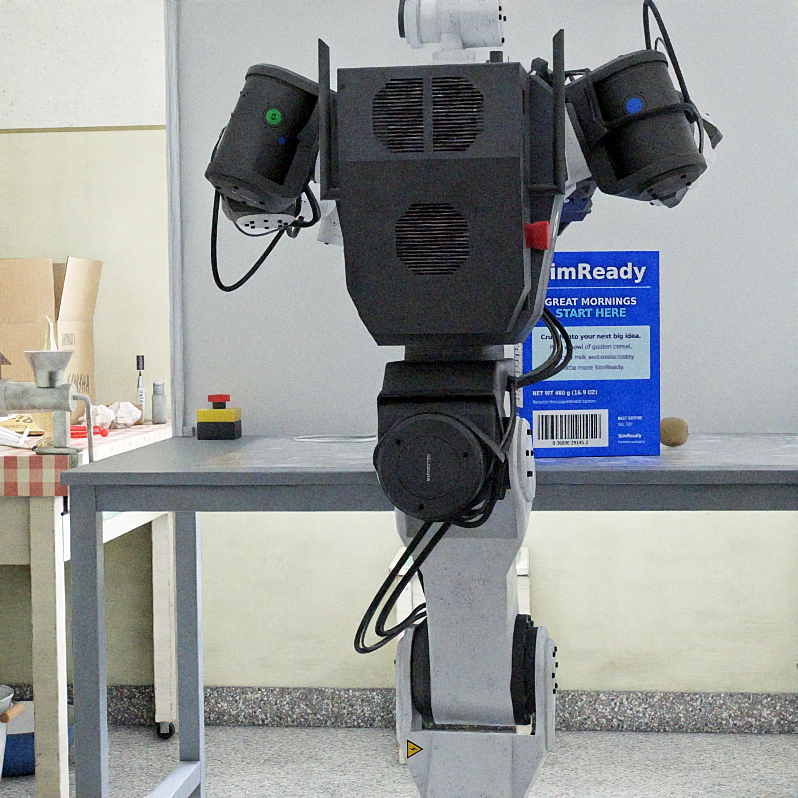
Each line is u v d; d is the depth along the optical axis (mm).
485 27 2023
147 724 4435
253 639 4400
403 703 2229
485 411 1895
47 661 3285
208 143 3193
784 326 3109
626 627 4294
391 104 1864
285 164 2049
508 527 2114
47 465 3258
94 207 4388
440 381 1934
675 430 2801
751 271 3110
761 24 3086
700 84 3102
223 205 2302
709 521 4258
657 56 1978
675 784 3818
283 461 2634
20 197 4408
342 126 1874
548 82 2000
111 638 4440
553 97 1925
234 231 3196
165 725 4268
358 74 1868
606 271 2631
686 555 4269
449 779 2168
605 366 2637
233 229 3196
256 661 4402
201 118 3192
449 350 1996
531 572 4313
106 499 2508
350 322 3184
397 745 4192
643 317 2641
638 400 2646
